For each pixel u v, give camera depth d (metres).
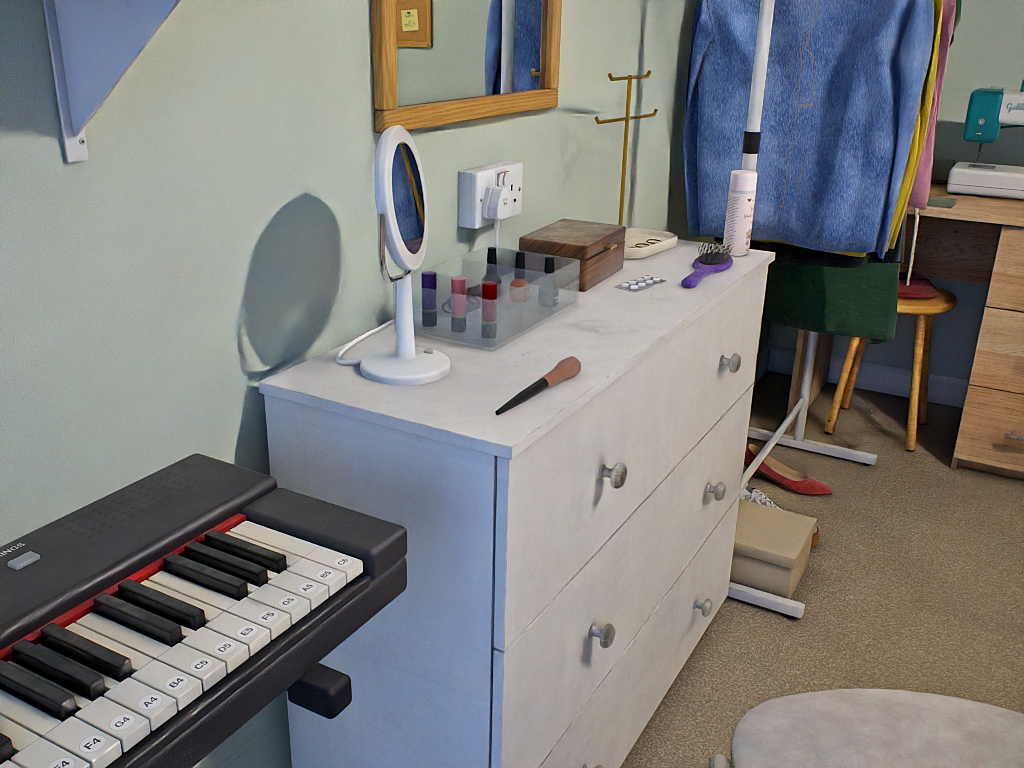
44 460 0.919
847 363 2.927
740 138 2.132
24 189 0.847
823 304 2.610
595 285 1.560
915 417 2.869
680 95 2.220
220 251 1.063
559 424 1.096
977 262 3.017
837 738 1.039
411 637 1.152
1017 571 2.285
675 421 1.489
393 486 1.090
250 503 0.923
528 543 1.085
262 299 1.137
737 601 2.140
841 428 3.050
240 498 0.913
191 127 0.994
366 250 1.294
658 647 1.664
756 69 1.767
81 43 0.830
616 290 1.539
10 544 0.823
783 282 2.659
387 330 1.323
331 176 1.202
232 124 1.042
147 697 0.674
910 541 2.403
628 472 1.341
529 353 1.248
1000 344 2.617
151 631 0.738
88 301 0.927
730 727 1.763
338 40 1.164
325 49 1.147
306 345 1.224
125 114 0.922
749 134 1.805
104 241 0.929
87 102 0.849
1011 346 2.605
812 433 3.008
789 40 2.047
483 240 1.562
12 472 0.892
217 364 1.093
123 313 0.965
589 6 1.728
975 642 2.021
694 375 1.530
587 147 1.838
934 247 3.064
